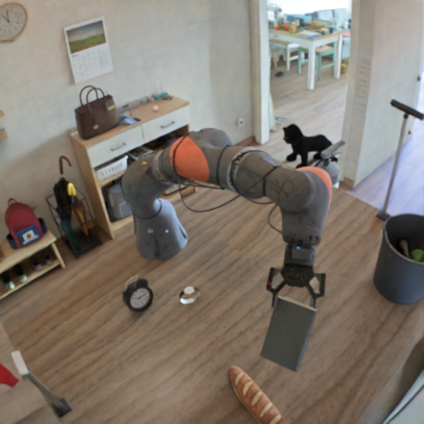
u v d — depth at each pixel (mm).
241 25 3133
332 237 1713
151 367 1276
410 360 1923
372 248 1636
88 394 1194
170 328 1403
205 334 1372
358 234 1714
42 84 2256
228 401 1158
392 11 2409
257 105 3675
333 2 6444
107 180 2659
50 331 1409
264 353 924
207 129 1187
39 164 2514
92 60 2406
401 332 1283
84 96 2511
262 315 1419
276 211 1886
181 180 1329
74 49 2277
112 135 2479
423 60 3250
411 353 1958
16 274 2583
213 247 1724
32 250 2463
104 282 1602
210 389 1198
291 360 874
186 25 2772
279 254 1659
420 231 1428
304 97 4817
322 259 1614
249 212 1895
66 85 2378
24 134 2334
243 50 3296
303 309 874
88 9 2197
